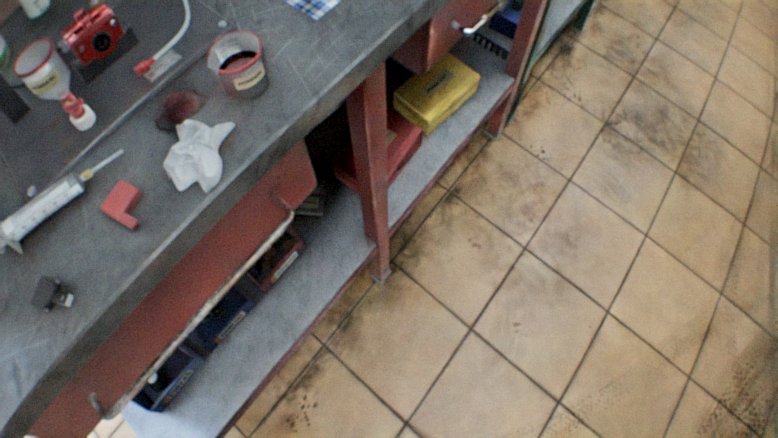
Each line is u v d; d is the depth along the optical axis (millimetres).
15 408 327
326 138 1186
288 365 1221
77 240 397
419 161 1159
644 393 1197
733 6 1998
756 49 1860
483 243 1390
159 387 871
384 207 929
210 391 904
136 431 862
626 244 1398
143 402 834
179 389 894
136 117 461
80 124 436
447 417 1170
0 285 375
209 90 478
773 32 1942
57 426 400
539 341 1261
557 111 1627
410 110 1169
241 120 459
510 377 1217
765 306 1309
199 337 941
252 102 470
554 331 1274
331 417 1165
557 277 1345
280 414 1165
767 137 1622
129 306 399
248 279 1012
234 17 530
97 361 409
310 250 1046
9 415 323
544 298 1316
